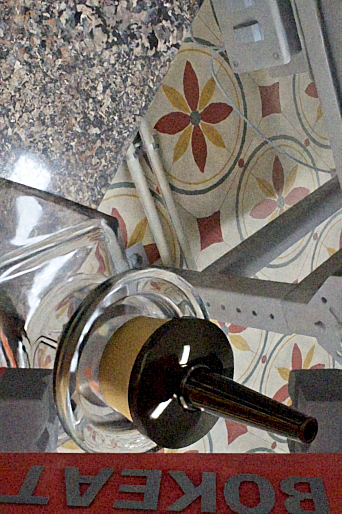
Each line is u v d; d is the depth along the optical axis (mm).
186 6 355
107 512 74
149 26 340
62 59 308
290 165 1865
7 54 290
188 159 1601
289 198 1880
